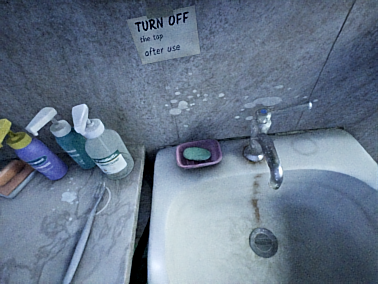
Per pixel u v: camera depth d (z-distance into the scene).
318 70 0.370
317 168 0.427
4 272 0.345
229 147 0.488
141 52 0.326
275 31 0.313
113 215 0.387
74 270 0.325
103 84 0.370
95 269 0.329
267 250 0.455
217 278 0.428
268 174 0.445
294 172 0.441
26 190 0.450
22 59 0.329
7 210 0.422
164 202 0.414
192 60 0.342
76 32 0.300
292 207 0.506
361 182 0.402
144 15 0.286
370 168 0.411
